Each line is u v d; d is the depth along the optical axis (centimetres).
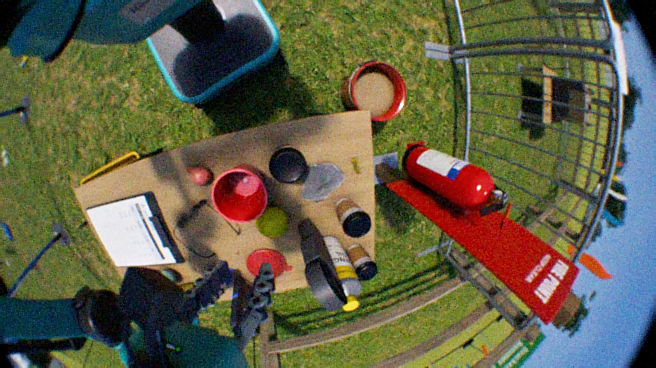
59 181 64.0
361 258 51.6
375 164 117.4
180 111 82.6
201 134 89.9
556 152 192.2
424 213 63.9
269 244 52.2
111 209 36.9
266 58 65.0
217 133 91.9
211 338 9.6
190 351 8.1
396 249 150.9
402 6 83.6
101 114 66.8
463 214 57.5
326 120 43.6
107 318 13.4
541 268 29.4
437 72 104.1
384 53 93.0
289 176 35.4
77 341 8.4
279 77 88.4
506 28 97.6
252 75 77.3
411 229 146.5
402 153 119.7
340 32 83.9
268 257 51.1
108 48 53.4
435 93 108.2
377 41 90.8
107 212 36.7
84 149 68.3
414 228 144.9
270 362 103.7
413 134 116.6
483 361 70.0
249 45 60.9
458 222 55.6
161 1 20.8
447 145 125.9
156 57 52.1
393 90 86.6
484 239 45.9
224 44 58.2
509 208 39.2
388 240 141.6
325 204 51.4
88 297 12.3
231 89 78.5
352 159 48.0
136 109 74.3
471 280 120.6
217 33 55.3
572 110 81.9
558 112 99.5
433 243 161.3
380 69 80.4
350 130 45.7
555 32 106.6
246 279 55.1
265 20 58.1
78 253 86.3
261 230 42.9
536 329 69.1
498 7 88.2
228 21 54.8
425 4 84.3
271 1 71.8
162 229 42.3
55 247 74.6
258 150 42.7
